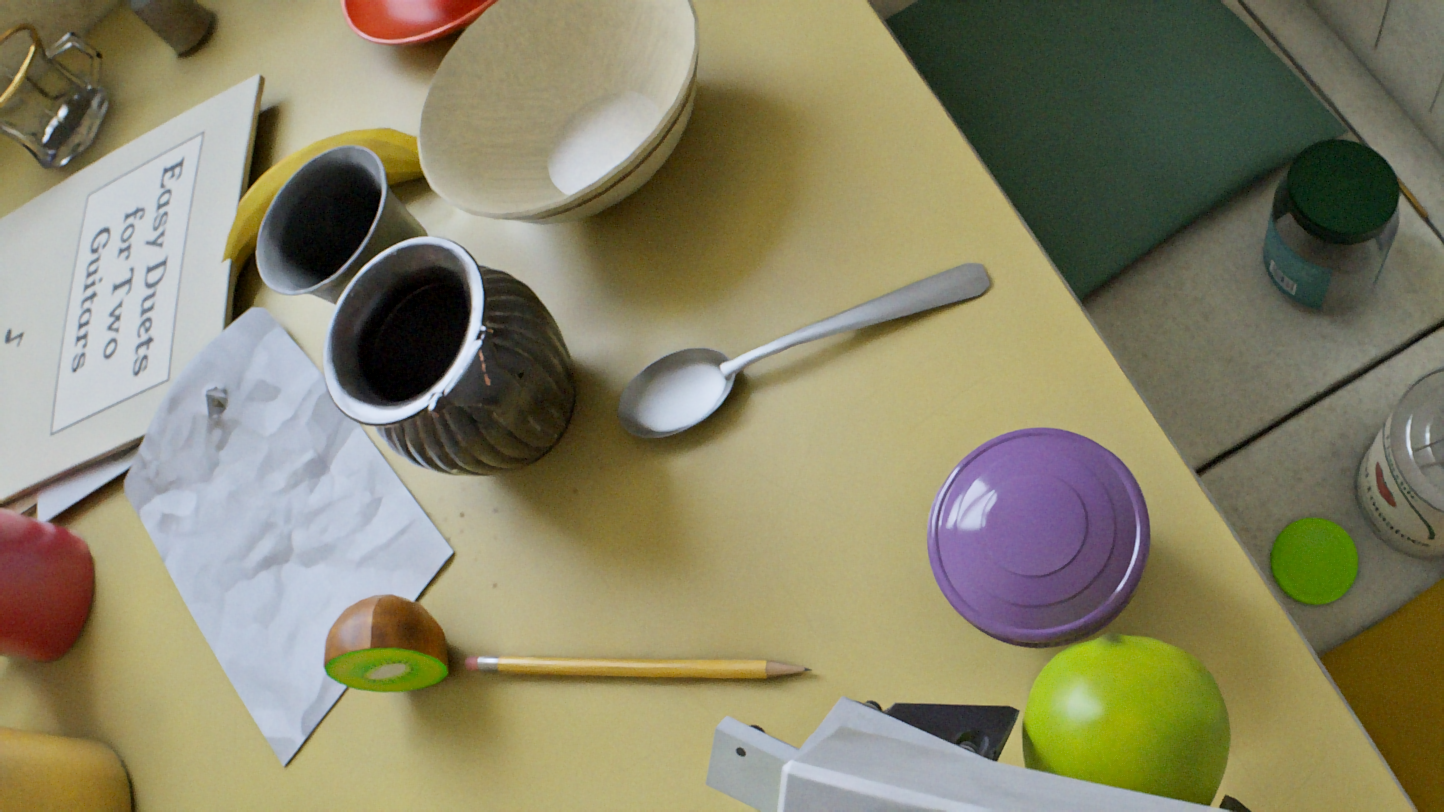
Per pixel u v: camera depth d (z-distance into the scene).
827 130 0.484
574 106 0.485
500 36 0.448
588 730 0.418
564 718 0.419
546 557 0.437
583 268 0.471
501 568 0.436
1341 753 0.408
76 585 0.429
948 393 0.449
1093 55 0.805
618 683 0.422
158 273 0.468
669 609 0.429
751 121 0.487
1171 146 0.786
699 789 0.411
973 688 0.418
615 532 0.438
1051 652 0.421
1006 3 0.825
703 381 0.452
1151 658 0.316
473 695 0.423
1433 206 0.811
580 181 0.475
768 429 0.447
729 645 0.425
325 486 0.448
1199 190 0.786
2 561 0.381
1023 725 0.322
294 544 0.441
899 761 0.173
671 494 0.442
